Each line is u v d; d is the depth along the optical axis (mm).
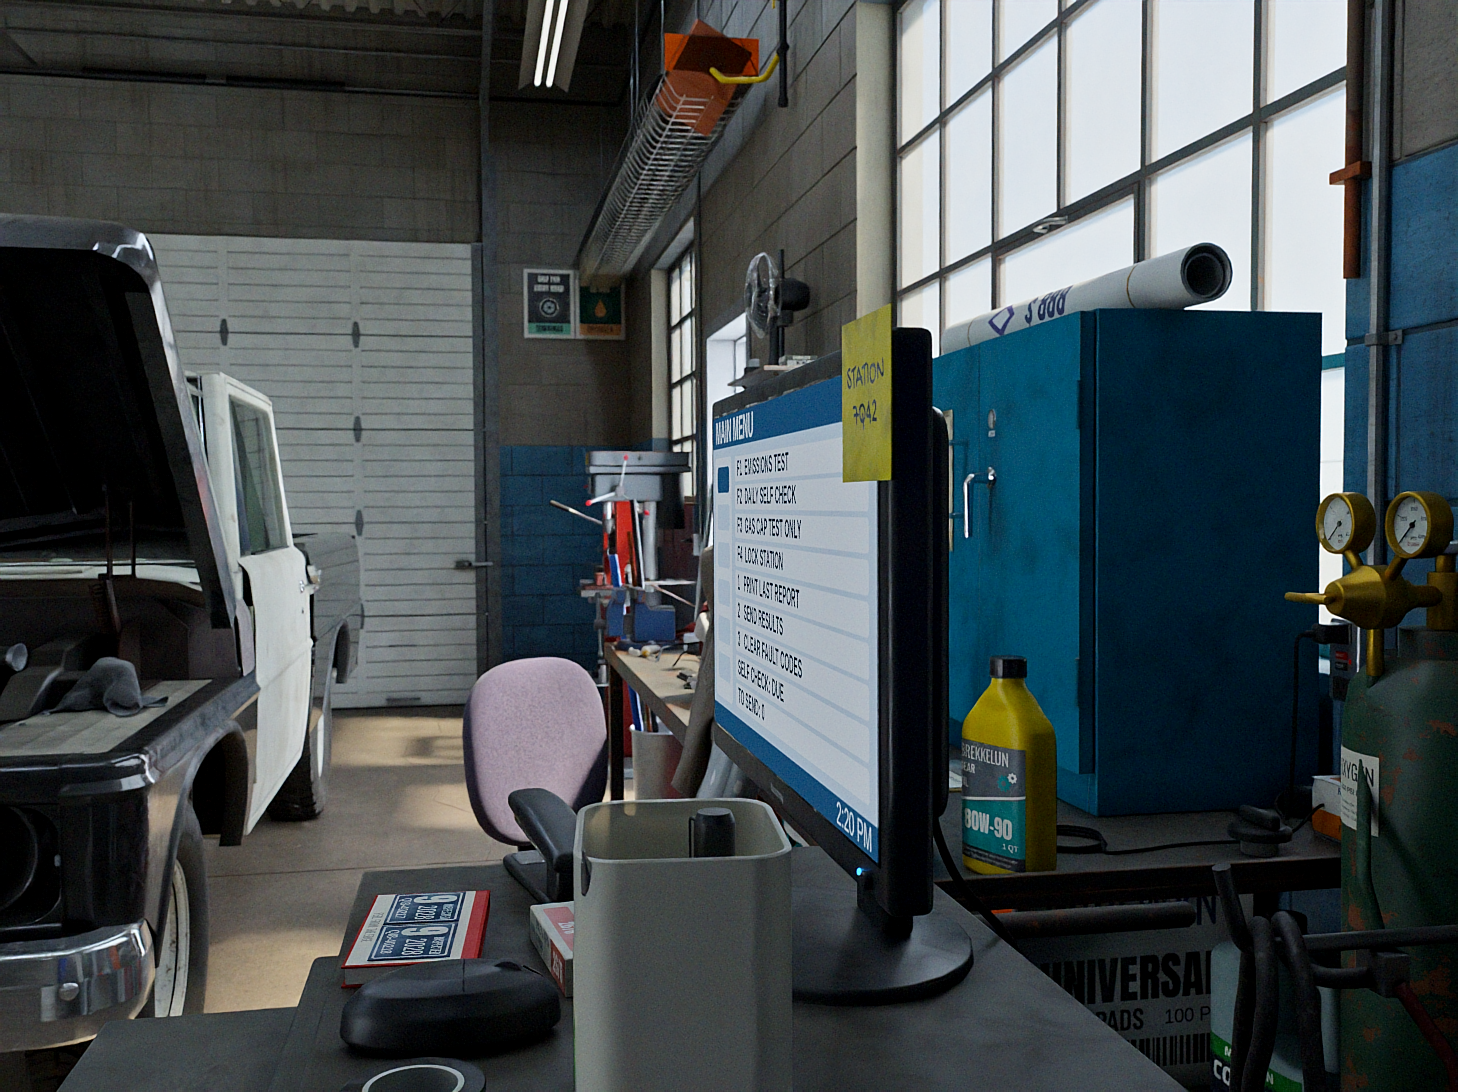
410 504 8857
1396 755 1255
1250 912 1834
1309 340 1708
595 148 9064
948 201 3438
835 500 671
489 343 8889
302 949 4075
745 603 894
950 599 2109
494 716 3103
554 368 9062
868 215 3820
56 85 8426
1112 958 1794
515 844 3134
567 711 3274
